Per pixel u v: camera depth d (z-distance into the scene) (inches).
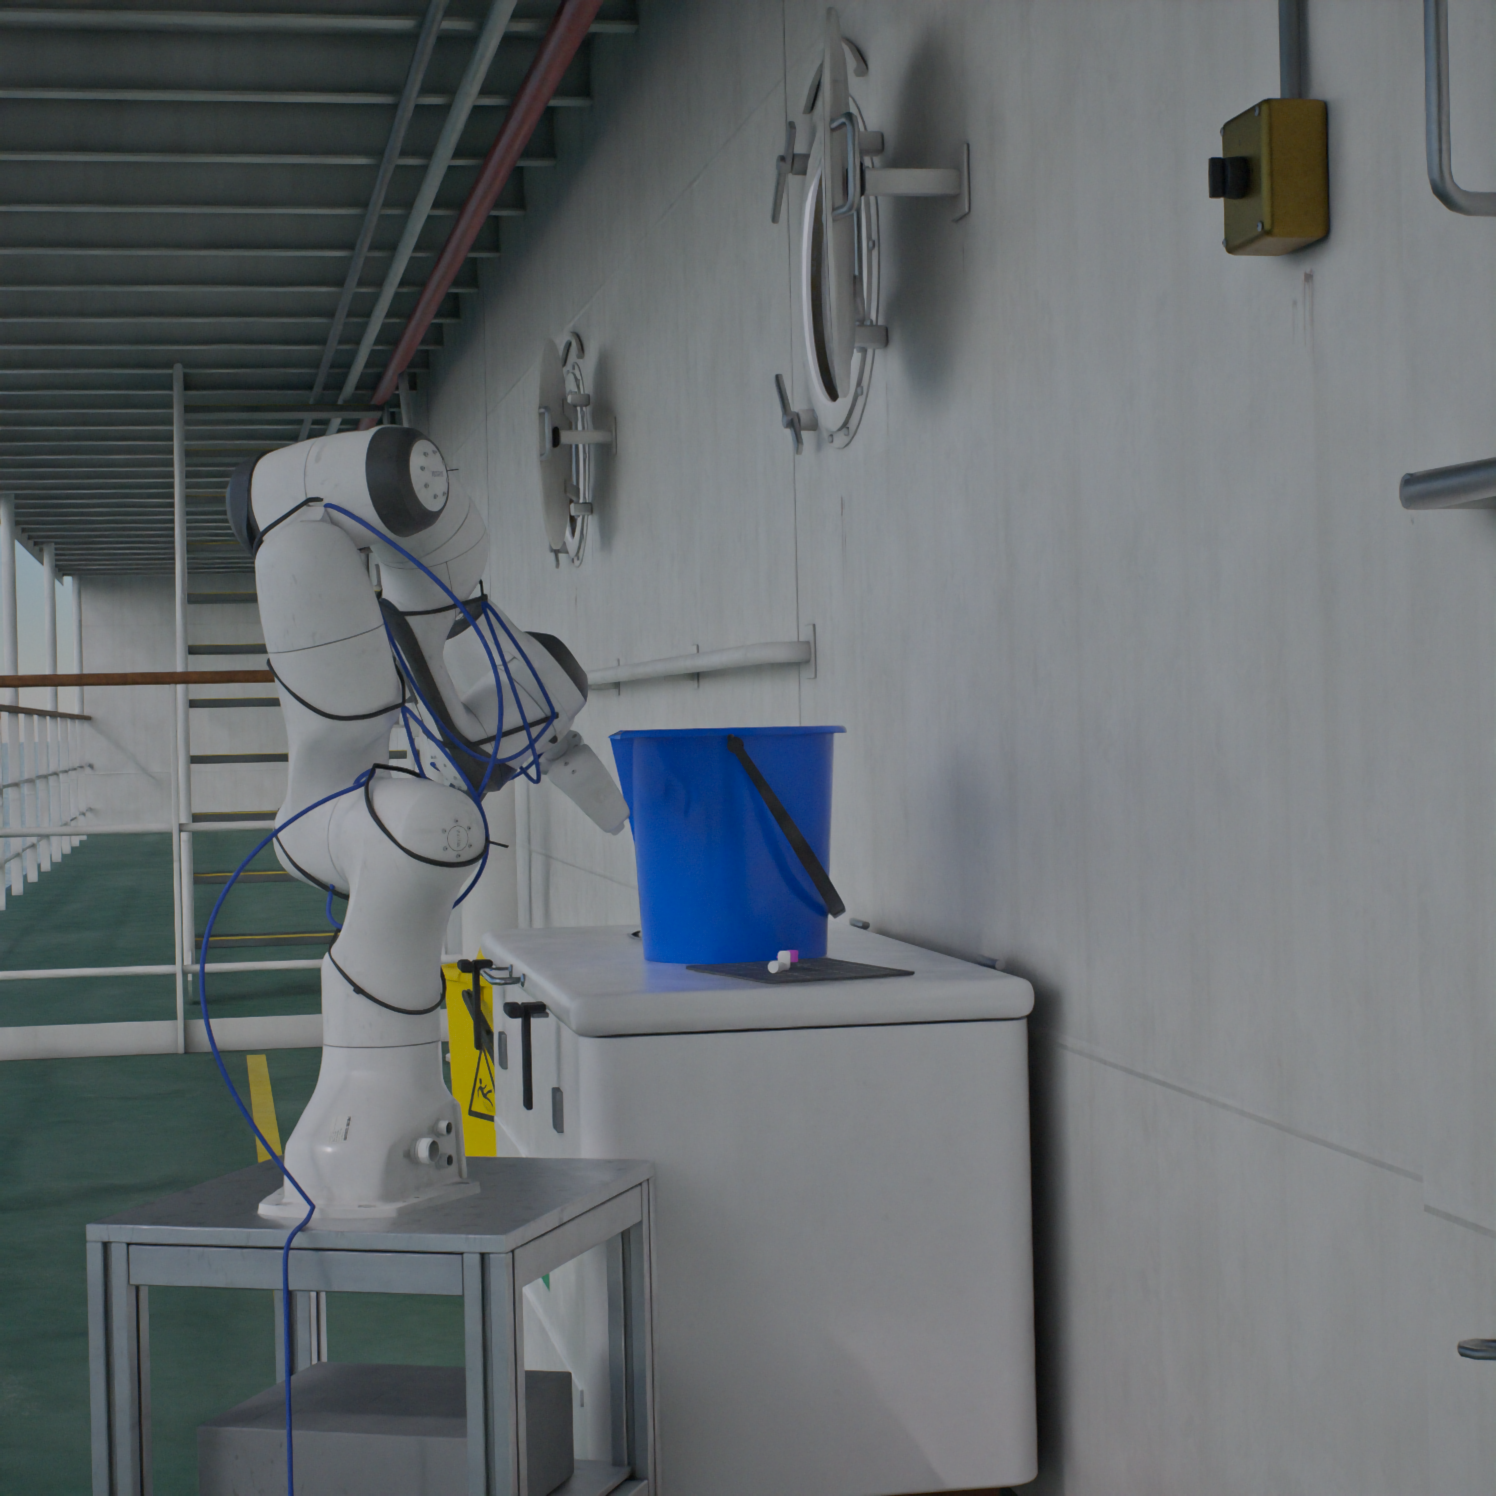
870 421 151.91
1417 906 79.69
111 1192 219.42
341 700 104.01
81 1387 154.10
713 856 129.08
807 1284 117.88
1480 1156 76.10
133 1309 101.27
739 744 127.75
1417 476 73.10
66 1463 138.09
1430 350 77.96
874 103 149.27
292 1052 311.78
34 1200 216.50
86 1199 216.39
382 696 104.78
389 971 104.98
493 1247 97.19
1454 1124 77.65
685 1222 116.96
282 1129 251.85
